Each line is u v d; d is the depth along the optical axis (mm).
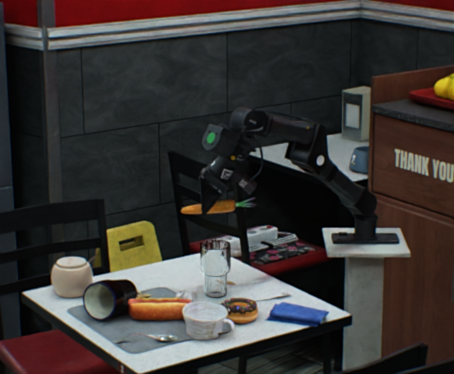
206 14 4244
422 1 4401
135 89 4151
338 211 4858
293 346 4545
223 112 4401
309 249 4161
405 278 3905
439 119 3697
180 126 4299
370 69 4695
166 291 2998
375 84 3913
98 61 4038
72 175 4077
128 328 2763
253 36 4404
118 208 4218
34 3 3903
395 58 4568
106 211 4191
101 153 4126
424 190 3797
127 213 4245
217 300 2942
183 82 4264
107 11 4016
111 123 4123
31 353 3305
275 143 4580
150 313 2789
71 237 4129
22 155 4120
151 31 4116
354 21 4682
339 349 4404
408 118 3779
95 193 4147
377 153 3952
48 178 4027
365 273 3308
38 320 4253
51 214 3484
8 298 4097
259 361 4411
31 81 3999
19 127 4099
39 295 2980
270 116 2964
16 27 3977
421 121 3733
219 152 2893
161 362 2582
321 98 4670
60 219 3498
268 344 2715
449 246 3713
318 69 4627
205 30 4251
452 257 3710
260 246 4162
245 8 4354
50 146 3996
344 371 2338
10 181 4003
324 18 4572
